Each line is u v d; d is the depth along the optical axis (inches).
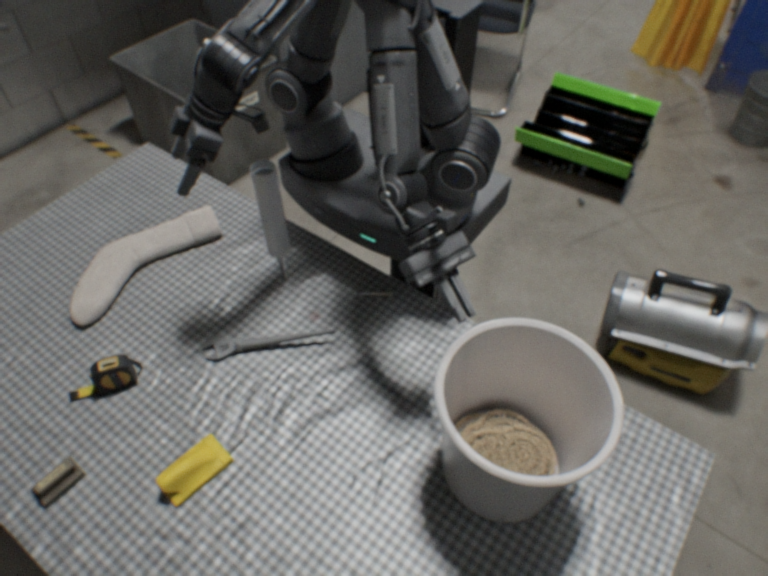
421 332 49.04
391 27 32.26
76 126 119.00
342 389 45.48
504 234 100.00
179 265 53.61
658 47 142.45
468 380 40.08
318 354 47.53
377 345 48.15
